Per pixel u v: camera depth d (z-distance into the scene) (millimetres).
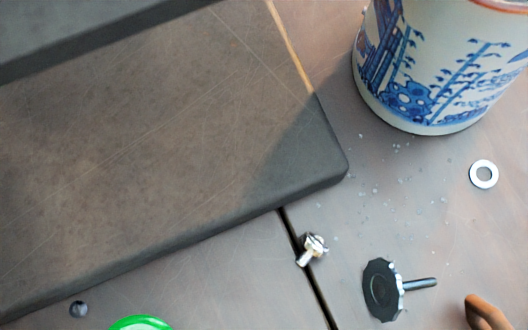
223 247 453
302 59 483
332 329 455
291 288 447
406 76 402
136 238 424
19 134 438
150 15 224
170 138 438
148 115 441
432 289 448
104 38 226
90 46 227
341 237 455
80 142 437
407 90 415
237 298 445
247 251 452
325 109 475
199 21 456
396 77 412
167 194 430
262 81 447
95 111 442
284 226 457
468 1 304
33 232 424
